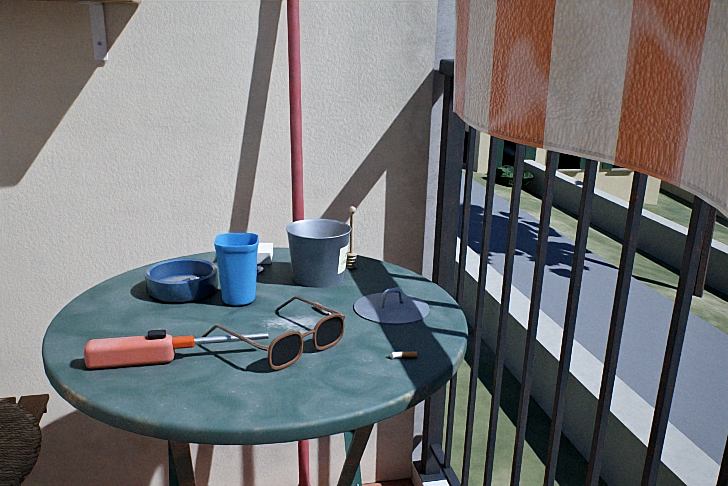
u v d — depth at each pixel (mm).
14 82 1245
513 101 384
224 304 1011
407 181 1475
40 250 1351
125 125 1311
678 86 284
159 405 745
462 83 467
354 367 836
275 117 1368
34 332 1402
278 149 1391
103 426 1503
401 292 1010
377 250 1511
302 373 819
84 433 1498
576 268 942
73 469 1520
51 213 1333
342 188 1447
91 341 814
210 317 966
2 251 1336
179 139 1341
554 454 1042
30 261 1354
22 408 1162
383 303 997
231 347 880
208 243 1422
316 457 1652
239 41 1307
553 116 360
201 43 1294
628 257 826
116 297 1026
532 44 364
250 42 1312
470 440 1404
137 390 774
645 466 808
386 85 1397
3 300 1367
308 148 1404
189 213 1393
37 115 1271
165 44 1280
